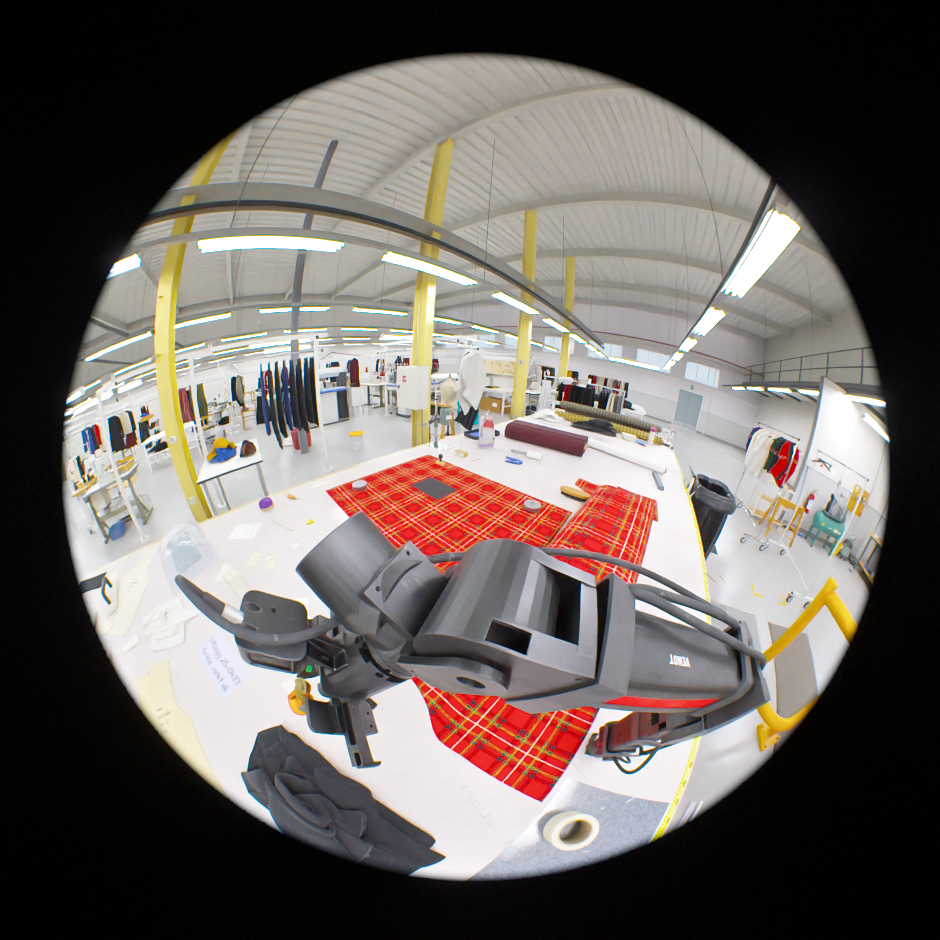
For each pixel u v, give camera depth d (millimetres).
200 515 1442
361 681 111
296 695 125
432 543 837
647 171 1465
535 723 304
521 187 3305
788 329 3136
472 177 3052
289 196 957
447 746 256
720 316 1663
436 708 335
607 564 576
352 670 113
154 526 1198
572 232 5128
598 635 84
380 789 141
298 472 3074
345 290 11502
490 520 989
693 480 1293
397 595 111
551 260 7596
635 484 1377
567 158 1951
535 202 3768
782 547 1433
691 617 85
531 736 276
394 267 9071
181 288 3037
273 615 98
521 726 300
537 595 93
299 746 159
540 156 2068
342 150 1425
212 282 4262
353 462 3537
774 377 5108
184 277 2593
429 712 325
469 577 101
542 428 1938
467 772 204
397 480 1246
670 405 10645
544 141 1587
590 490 1273
